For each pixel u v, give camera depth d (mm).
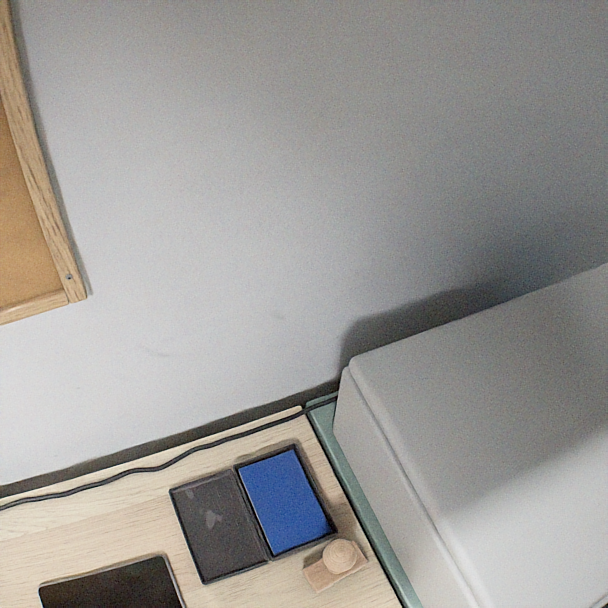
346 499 591
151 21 309
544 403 494
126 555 536
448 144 494
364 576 537
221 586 524
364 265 576
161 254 455
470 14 393
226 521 565
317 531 553
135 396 582
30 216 361
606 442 468
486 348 530
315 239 518
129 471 590
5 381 482
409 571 517
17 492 630
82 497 571
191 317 527
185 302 509
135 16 302
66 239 384
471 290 705
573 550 405
